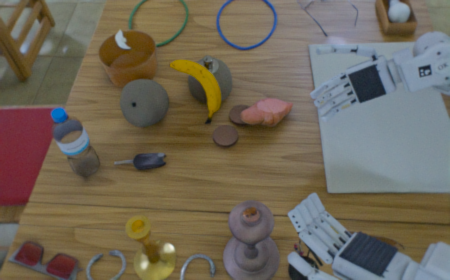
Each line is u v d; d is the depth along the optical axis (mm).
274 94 1093
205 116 1061
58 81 2205
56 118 817
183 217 905
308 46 1190
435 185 914
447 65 812
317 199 650
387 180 927
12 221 1254
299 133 1018
